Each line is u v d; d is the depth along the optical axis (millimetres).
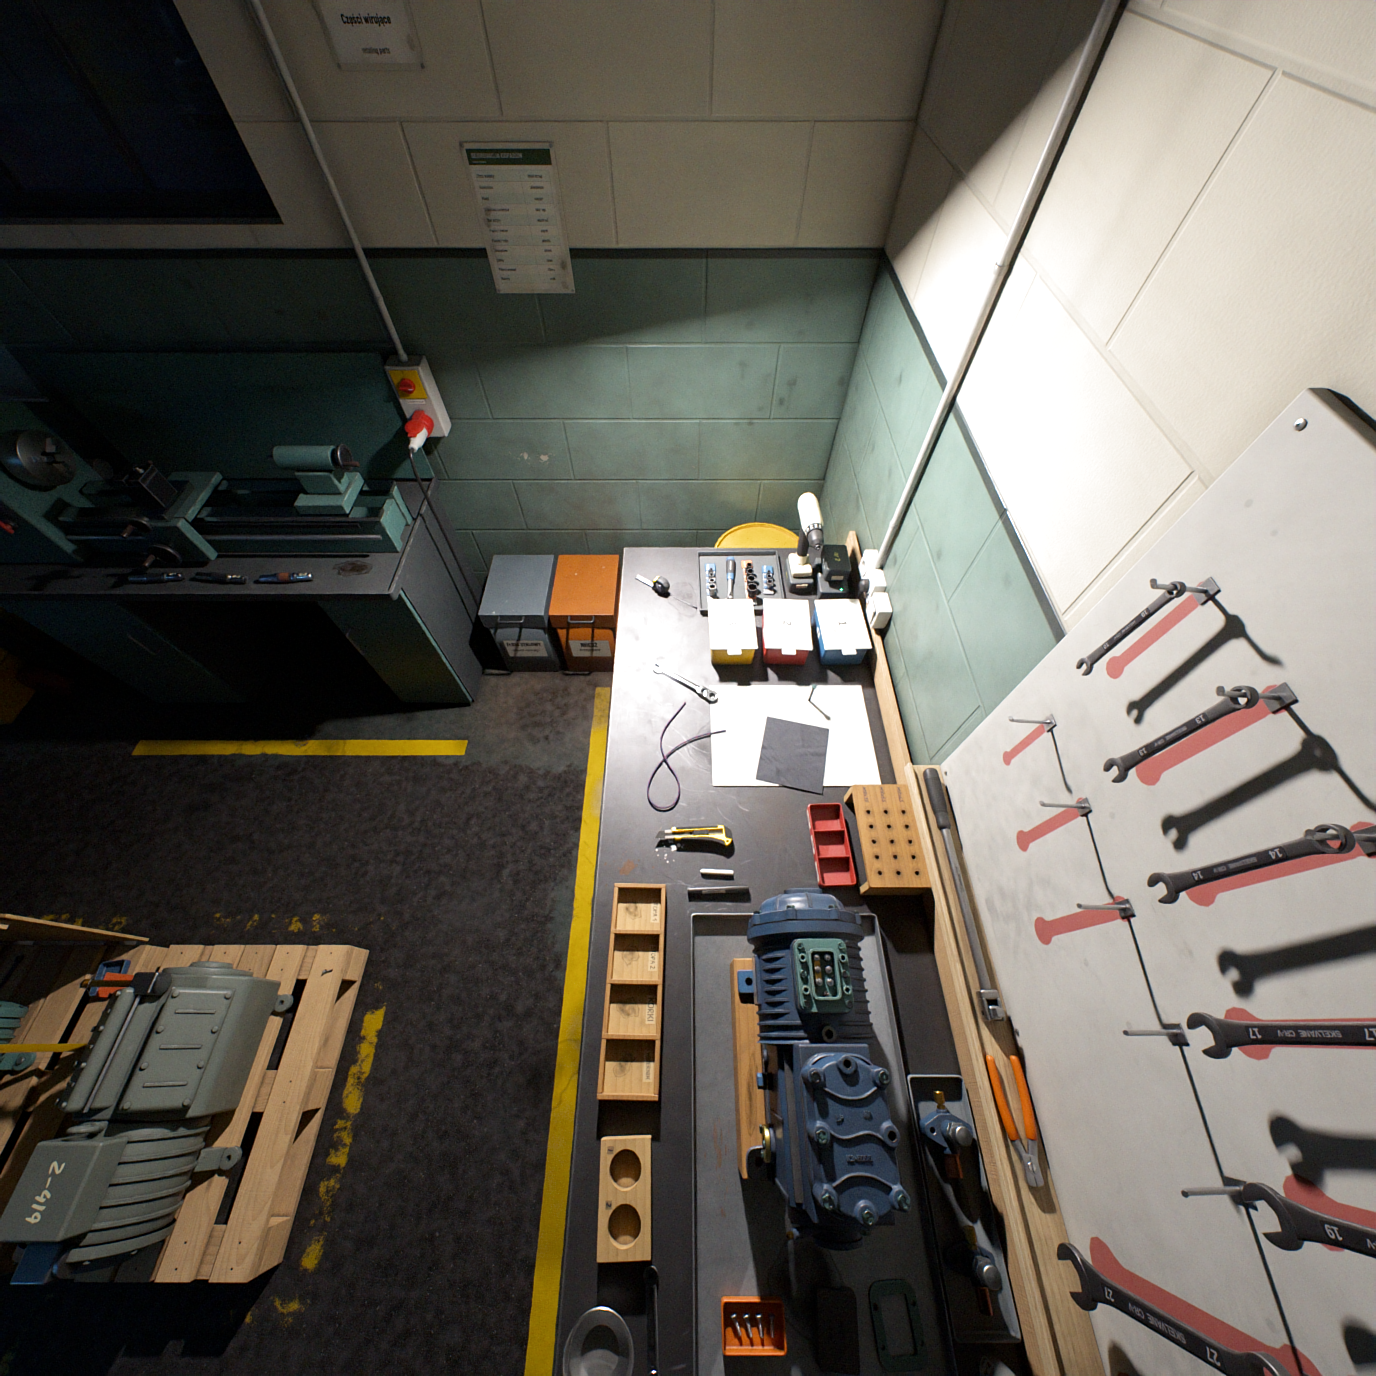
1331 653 449
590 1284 882
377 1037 1790
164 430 1909
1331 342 463
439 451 2036
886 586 1484
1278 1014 489
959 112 1091
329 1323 1448
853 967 868
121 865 2089
